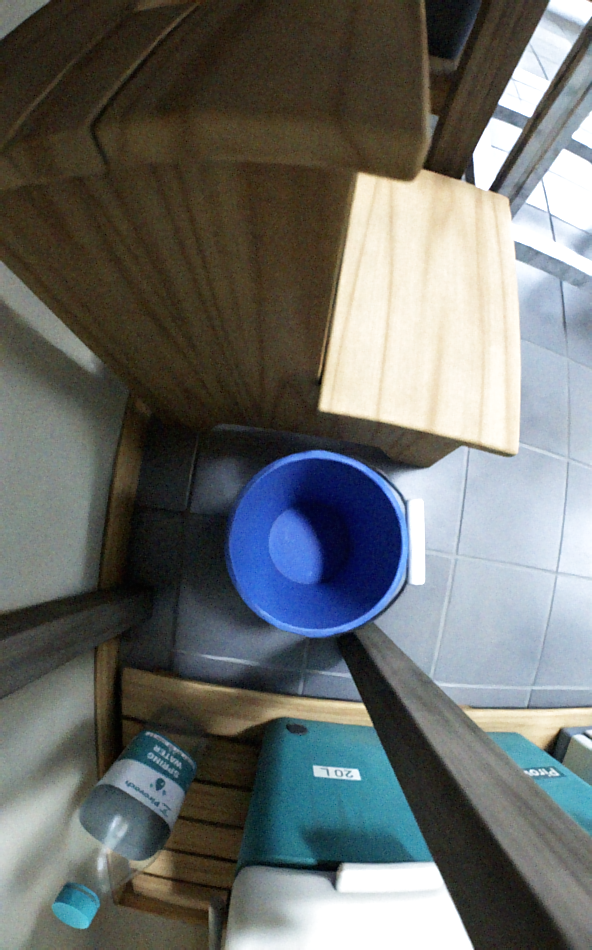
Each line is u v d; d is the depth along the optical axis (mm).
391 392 274
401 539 331
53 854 299
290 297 173
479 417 278
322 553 495
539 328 496
